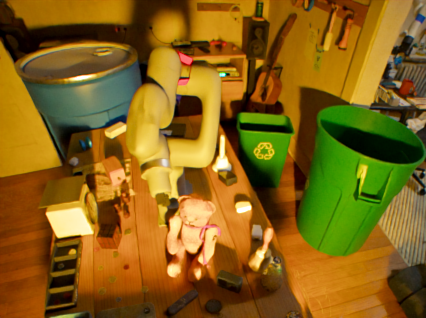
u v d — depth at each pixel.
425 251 1.962
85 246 0.865
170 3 2.025
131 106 0.553
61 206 0.790
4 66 1.572
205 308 0.771
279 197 2.155
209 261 0.860
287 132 1.945
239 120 1.952
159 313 0.753
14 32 1.685
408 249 1.945
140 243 0.883
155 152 0.598
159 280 0.811
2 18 1.655
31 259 1.701
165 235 0.907
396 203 2.242
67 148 1.418
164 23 2.128
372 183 1.299
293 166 2.407
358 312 1.630
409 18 2.568
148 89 0.544
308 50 1.852
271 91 2.204
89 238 0.884
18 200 2.012
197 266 0.791
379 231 2.028
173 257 0.821
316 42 1.739
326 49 1.586
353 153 1.210
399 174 1.248
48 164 2.204
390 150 1.587
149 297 0.778
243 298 0.795
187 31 2.227
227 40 2.376
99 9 1.933
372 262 1.853
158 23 2.116
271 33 2.299
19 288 1.575
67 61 1.244
